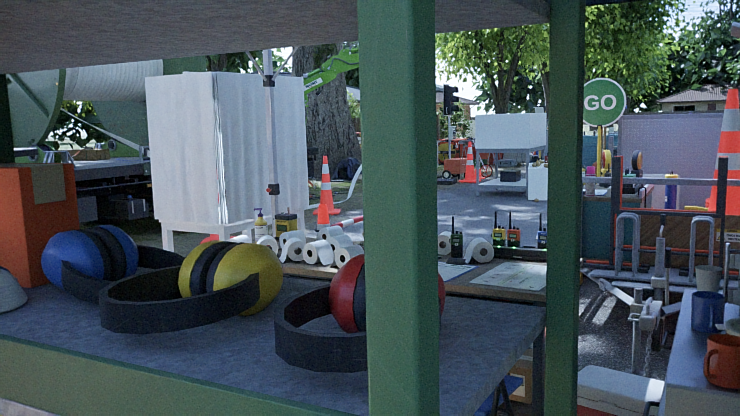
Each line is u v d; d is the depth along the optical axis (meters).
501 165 18.270
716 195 4.215
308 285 0.826
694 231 3.791
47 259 0.791
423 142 0.309
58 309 0.747
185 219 4.149
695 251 4.026
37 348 0.474
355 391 0.500
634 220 3.938
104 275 0.795
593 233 4.426
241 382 0.523
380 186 0.312
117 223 9.582
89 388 0.450
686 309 1.919
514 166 18.010
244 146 4.120
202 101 3.934
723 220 3.834
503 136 11.215
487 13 0.589
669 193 4.982
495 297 2.611
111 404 0.441
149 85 4.160
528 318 0.668
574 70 0.633
